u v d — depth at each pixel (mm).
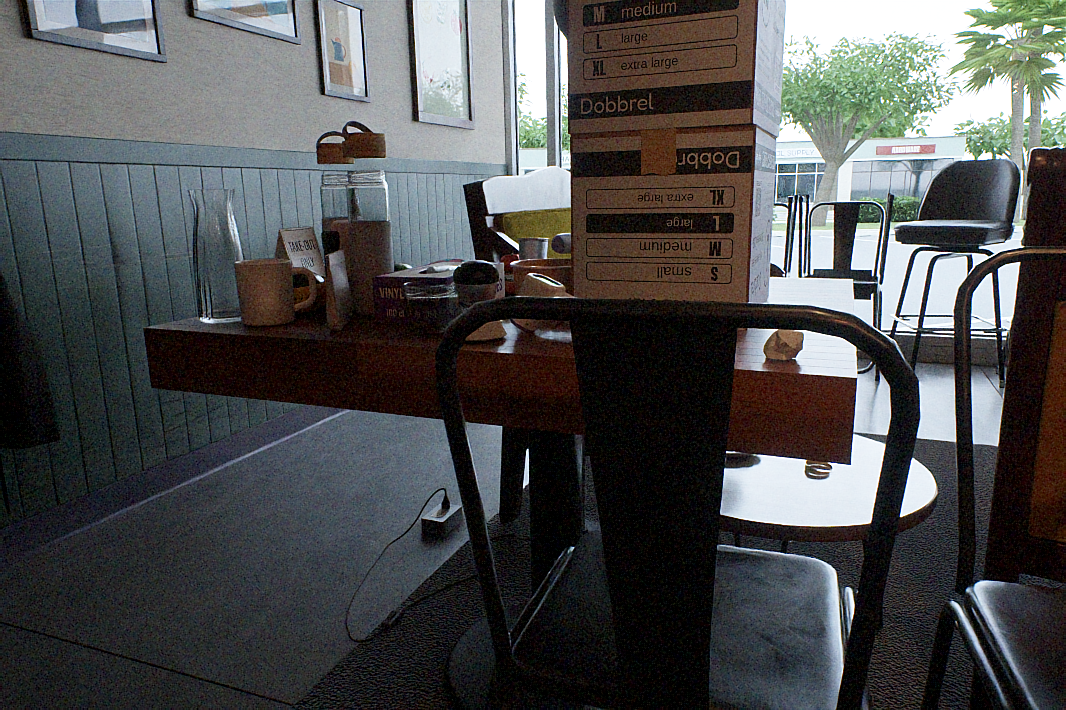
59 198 2069
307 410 3083
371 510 2286
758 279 1126
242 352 1068
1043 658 796
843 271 3989
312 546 2062
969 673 1468
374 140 1144
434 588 1807
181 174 2434
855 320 511
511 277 1616
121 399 2283
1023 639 825
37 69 1997
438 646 1577
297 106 2919
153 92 2323
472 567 1903
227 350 1078
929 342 4018
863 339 510
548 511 1375
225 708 1424
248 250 2725
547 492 1367
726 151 982
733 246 1003
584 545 1049
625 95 1016
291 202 2919
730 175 986
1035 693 737
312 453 2800
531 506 1403
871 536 576
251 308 1111
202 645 1623
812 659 794
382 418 3217
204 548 2066
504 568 1895
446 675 1458
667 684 723
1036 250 934
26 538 2045
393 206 3575
